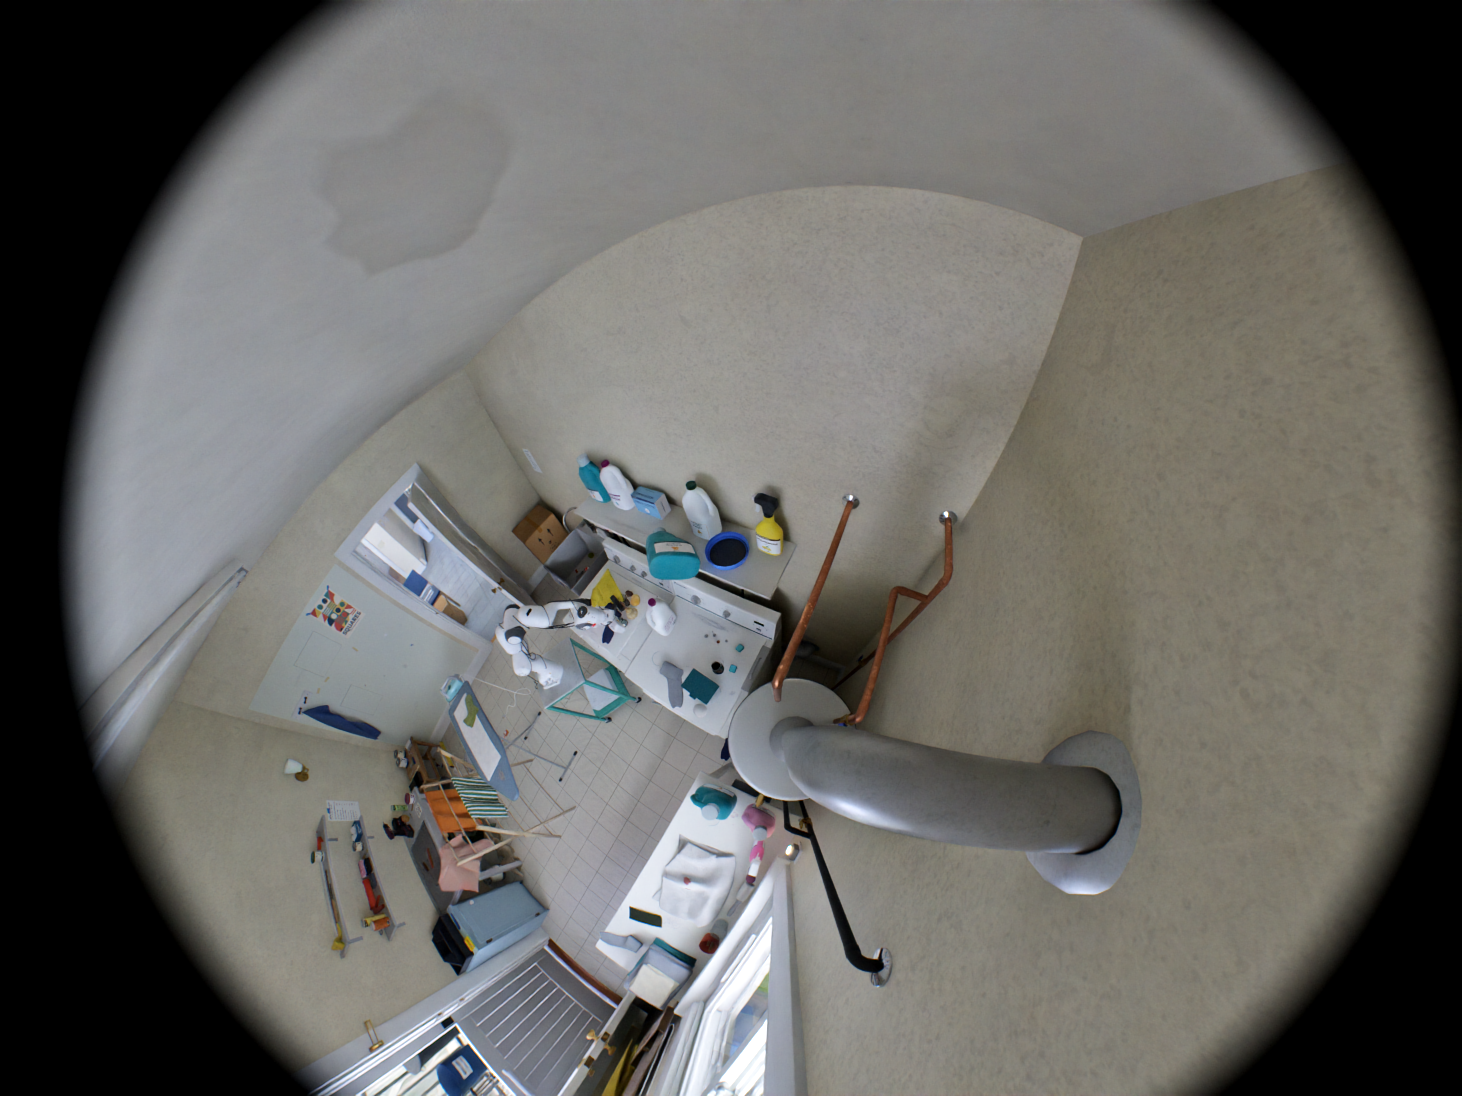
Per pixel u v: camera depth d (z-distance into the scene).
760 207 0.272
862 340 0.453
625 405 0.893
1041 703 0.186
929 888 0.143
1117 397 0.123
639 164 0.105
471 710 1.029
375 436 0.623
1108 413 0.142
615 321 0.600
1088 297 0.117
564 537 2.591
